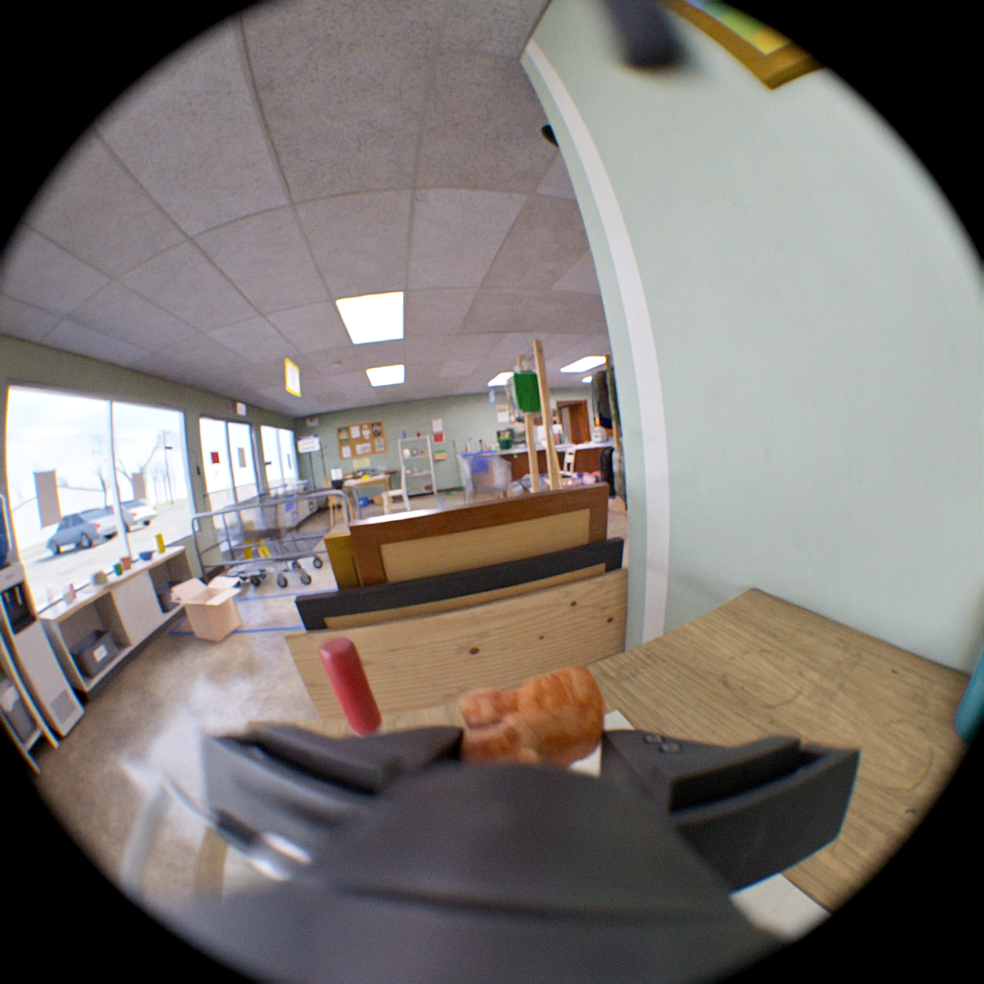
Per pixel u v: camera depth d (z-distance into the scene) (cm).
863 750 6.9
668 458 49.2
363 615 54.7
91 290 63.8
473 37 29.7
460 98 60.6
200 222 80.8
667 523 51.5
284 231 119.4
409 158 92.6
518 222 156.0
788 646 21.7
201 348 216.1
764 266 23.5
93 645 90.7
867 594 17.6
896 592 13.9
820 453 23.6
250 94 27.8
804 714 13.6
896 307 9.8
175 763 65.4
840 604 21.1
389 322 294.8
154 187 41.3
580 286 253.7
